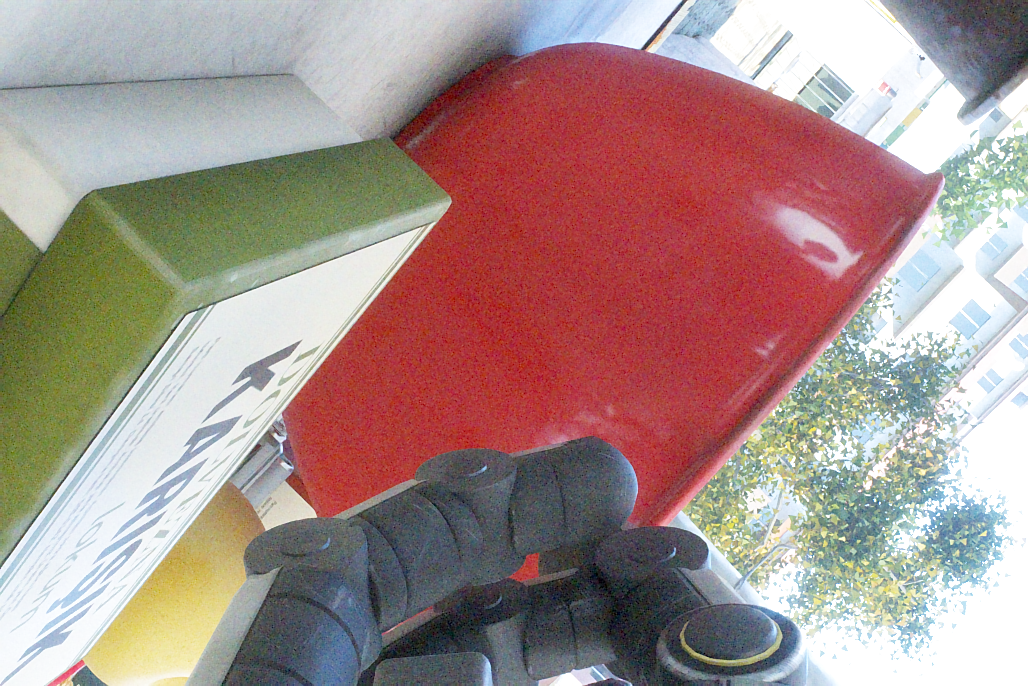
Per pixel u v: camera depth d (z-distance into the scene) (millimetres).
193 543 455
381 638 250
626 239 396
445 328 406
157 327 209
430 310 410
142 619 444
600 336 387
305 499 707
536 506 266
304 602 222
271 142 285
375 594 243
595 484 270
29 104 223
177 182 231
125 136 239
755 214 400
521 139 422
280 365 305
